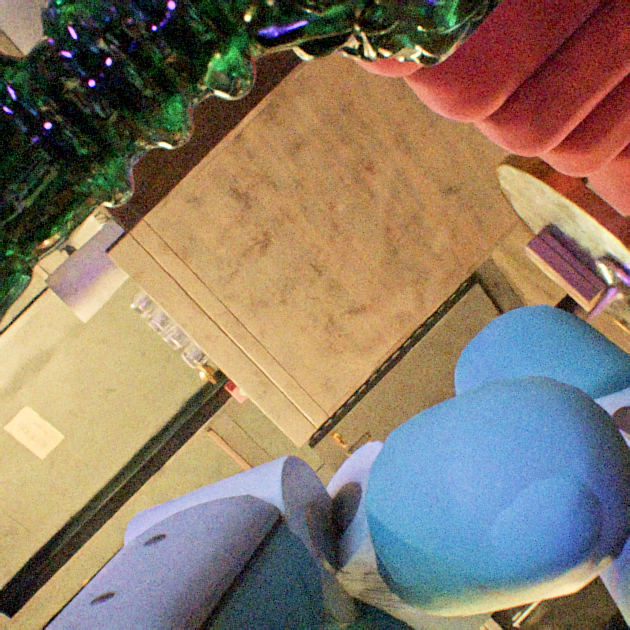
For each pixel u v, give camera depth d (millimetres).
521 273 5964
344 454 6152
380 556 168
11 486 5622
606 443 157
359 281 3814
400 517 163
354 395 6170
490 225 3956
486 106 1263
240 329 3690
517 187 2262
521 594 158
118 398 5690
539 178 2125
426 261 3899
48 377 5487
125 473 5857
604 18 1285
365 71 3532
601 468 155
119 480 5853
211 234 3519
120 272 3510
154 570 145
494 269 6240
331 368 3899
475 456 154
